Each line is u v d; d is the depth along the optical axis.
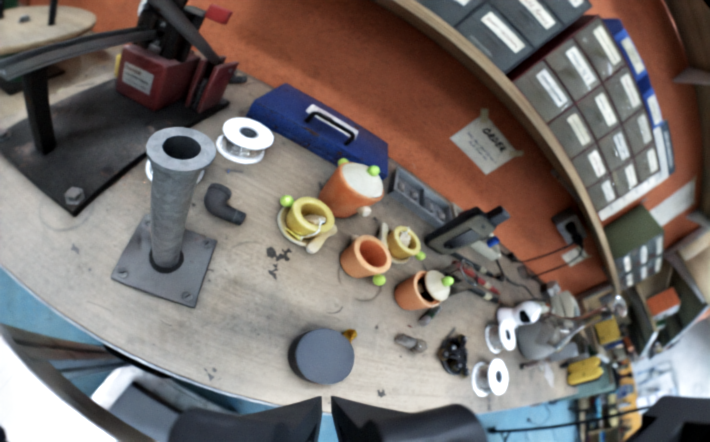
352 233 0.365
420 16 0.246
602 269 0.825
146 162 0.229
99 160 0.179
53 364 0.092
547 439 1.490
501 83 0.297
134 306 0.152
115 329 0.131
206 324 0.184
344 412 0.060
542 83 0.280
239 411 0.698
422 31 0.353
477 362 0.351
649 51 0.211
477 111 0.490
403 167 0.623
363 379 0.232
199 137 0.106
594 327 0.839
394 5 0.263
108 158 0.188
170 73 0.222
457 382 0.299
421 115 0.527
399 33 0.389
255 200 0.298
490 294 0.483
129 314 0.146
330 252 0.320
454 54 0.360
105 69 0.321
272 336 0.213
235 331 0.195
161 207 0.114
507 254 0.754
